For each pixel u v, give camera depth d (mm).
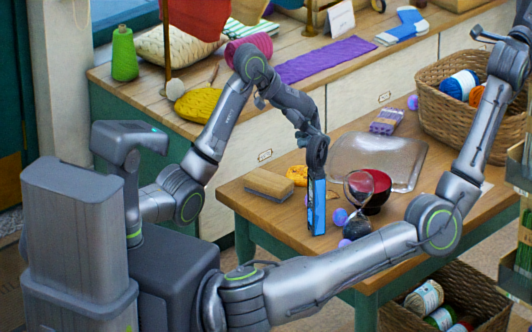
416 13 4795
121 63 4304
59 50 4333
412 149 3229
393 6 4908
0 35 4301
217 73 4393
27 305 2352
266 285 2394
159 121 4133
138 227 2450
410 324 3362
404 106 3442
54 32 4296
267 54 4448
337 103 4457
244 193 3047
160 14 4359
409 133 3305
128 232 2438
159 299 2353
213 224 4179
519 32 2558
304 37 4655
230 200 3031
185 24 4260
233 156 4155
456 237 2496
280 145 4305
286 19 4806
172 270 2390
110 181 2249
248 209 2985
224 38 4514
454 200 2501
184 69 4426
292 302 2401
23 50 4367
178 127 4055
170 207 2907
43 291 2315
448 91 3233
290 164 3169
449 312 3451
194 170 2952
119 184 2240
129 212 2435
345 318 3974
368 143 3239
